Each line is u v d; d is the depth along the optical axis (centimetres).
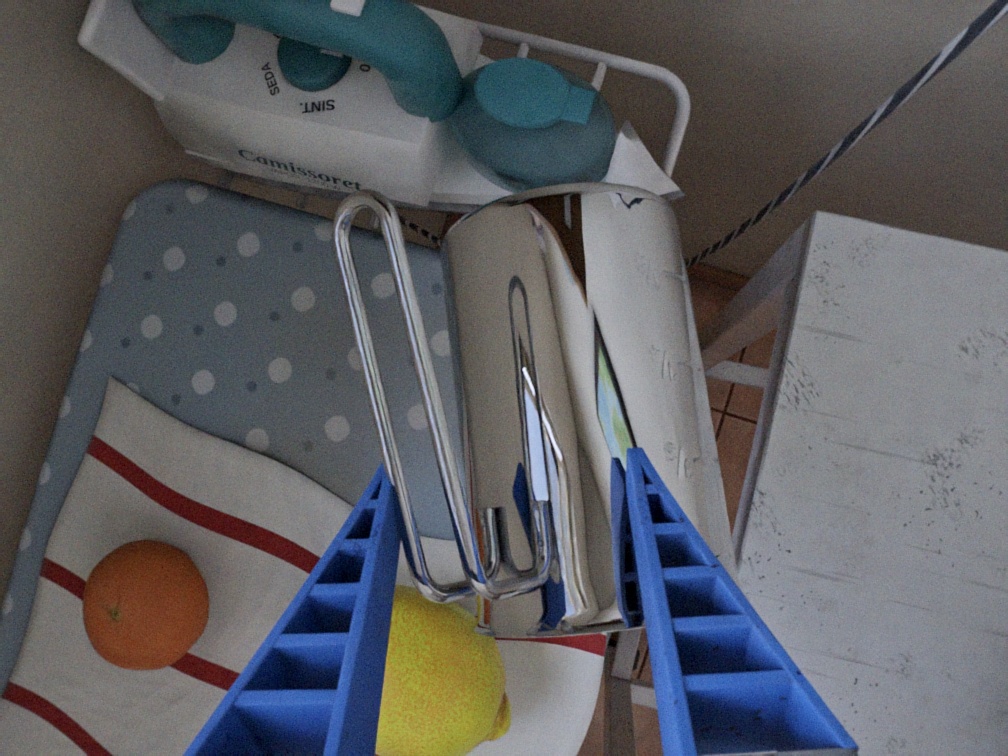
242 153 40.4
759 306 50.3
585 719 38.5
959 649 35.8
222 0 31.1
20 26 36.9
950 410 36.5
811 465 37.2
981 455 36.2
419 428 40.7
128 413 42.6
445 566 39.9
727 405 122.5
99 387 43.2
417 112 36.2
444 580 39.9
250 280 42.4
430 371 18.4
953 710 35.6
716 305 123.6
